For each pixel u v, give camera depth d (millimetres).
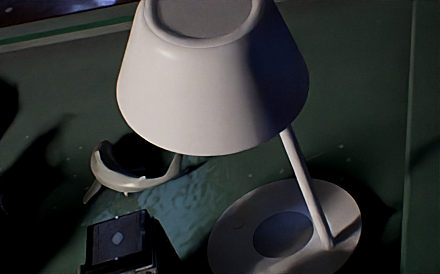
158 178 1271
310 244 1102
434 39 1274
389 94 1285
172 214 1243
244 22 889
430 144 1125
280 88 920
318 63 1391
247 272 1100
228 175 1268
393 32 1388
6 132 1524
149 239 1019
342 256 1073
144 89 916
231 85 887
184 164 1313
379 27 1409
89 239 1043
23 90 1606
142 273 1010
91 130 1451
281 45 914
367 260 1078
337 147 1239
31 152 1459
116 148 1395
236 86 889
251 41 879
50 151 1444
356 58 1370
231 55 873
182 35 883
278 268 1090
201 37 879
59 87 1575
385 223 1111
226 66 876
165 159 1338
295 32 1471
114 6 1634
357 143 1232
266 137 929
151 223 1060
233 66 878
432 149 1117
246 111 905
